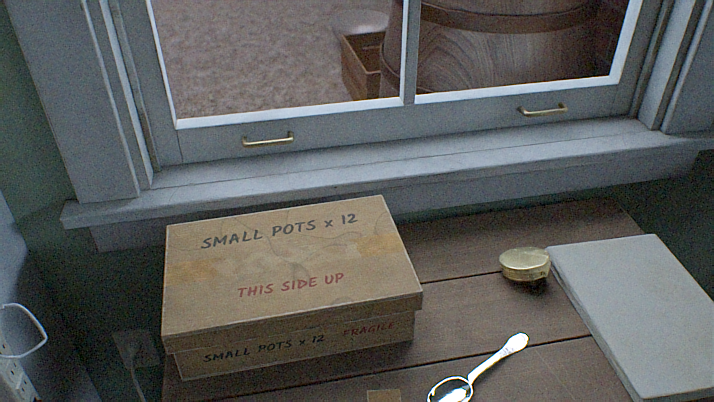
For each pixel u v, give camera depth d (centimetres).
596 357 83.1
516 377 80.6
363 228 89.6
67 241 98.7
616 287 91.0
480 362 82.7
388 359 83.3
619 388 79.0
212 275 82.0
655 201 120.2
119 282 106.3
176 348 75.5
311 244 86.9
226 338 76.4
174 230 89.8
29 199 92.4
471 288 94.0
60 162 89.5
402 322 83.1
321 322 78.5
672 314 86.5
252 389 79.7
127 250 102.2
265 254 85.3
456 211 111.3
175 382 80.7
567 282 92.3
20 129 85.0
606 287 91.0
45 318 101.4
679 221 125.5
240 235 88.7
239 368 81.6
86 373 118.4
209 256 85.1
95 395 122.1
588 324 87.0
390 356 83.7
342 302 77.7
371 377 81.0
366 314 79.5
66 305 107.3
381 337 84.2
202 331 74.7
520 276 91.9
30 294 96.5
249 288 79.9
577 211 109.2
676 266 94.4
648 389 76.4
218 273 82.3
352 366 82.5
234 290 79.7
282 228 89.9
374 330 82.9
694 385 76.7
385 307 79.4
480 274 96.7
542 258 93.0
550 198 113.9
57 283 103.8
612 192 116.2
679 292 89.9
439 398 77.9
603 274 93.3
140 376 123.1
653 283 91.5
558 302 91.4
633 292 90.1
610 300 88.8
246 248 86.4
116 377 121.9
